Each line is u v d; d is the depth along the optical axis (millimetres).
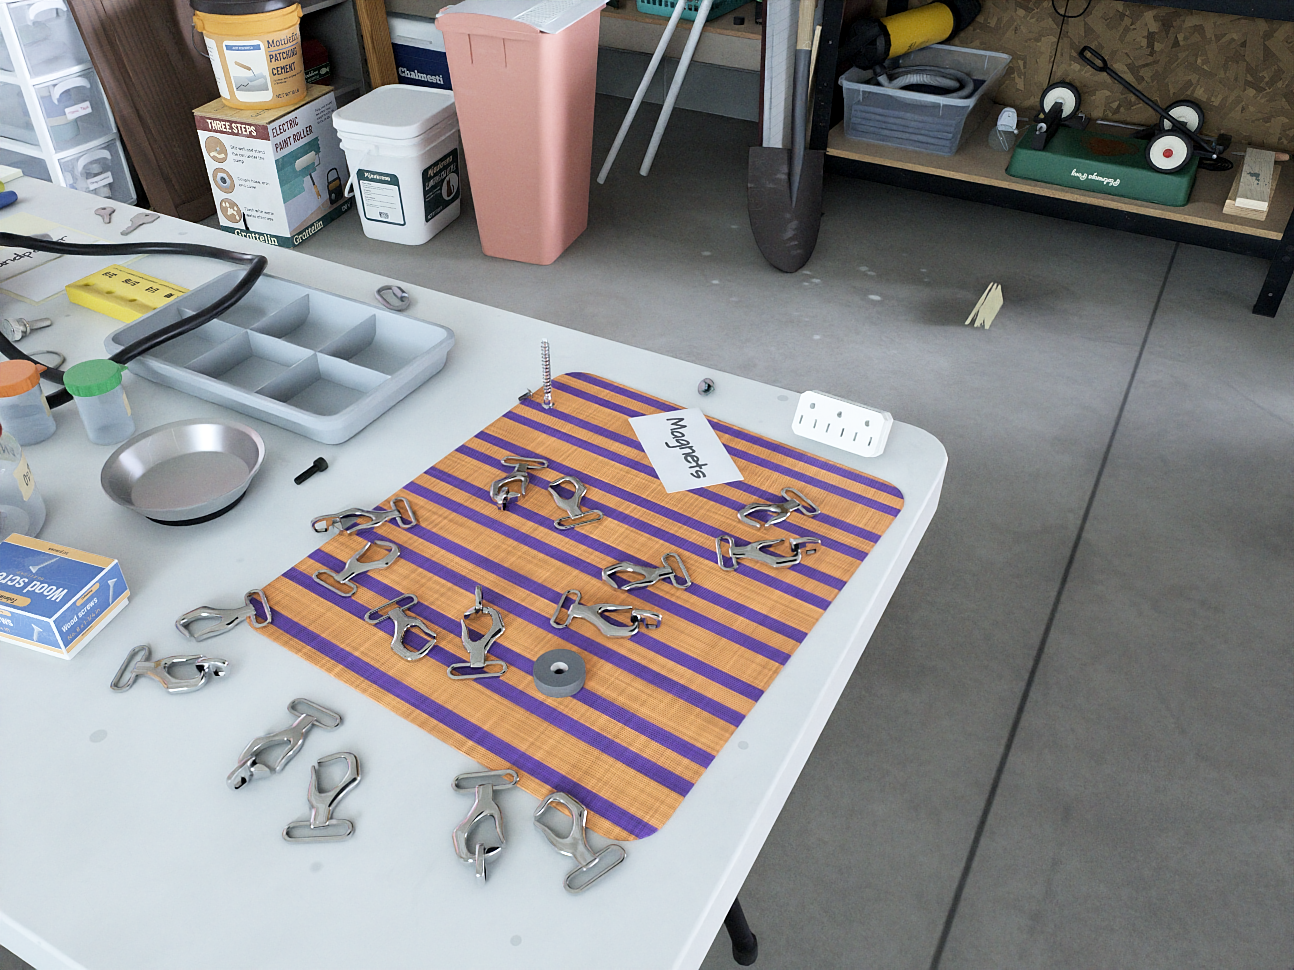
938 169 2706
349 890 515
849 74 2827
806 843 1385
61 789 560
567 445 807
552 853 532
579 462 789
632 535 724
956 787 1456
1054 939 1283
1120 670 1628
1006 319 2499
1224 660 1646
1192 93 2916
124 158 2802
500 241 2700
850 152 2794
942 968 1254
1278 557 1837
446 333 878
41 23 2614
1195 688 1600
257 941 495
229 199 2750
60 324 951
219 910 507
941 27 2946
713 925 530
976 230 2891
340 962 487
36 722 595
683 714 601
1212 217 2479
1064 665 1635
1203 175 2683
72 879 519
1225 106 2895
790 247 2661
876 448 777
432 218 2798
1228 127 2918
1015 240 2843
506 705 605
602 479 773
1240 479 2013
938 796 1444
